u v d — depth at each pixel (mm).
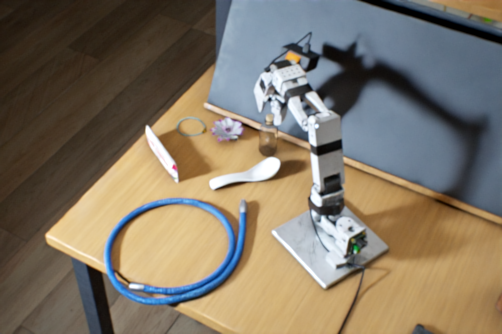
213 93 1592
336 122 1209
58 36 3050
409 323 1222
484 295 1266
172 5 3237
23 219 2325
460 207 1399
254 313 1230
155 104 2746
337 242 1292
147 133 1495
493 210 1383
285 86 1263
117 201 1406
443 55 1359
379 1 1451
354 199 1422
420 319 1228
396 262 1313
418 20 1364
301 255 1307
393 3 1433
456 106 1369
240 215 1371
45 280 2157
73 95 2774
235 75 1558
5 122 2656
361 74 1436
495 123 1345
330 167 1239
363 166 1467
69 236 1341
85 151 2555
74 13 3176
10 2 3227
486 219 1392
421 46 1373
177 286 1266
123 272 1285
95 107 2727
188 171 1468
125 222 1357
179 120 1579
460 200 1406
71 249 1324
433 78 1376
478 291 1272
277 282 1276
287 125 1531
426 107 1394
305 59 1357
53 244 1350
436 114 1389
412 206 1412
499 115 1339
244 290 1263
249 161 1492
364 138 1463
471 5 1136
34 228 2300
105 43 3020
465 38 1335
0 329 2035
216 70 1576
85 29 3090
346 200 1420
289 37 1485
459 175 1396
